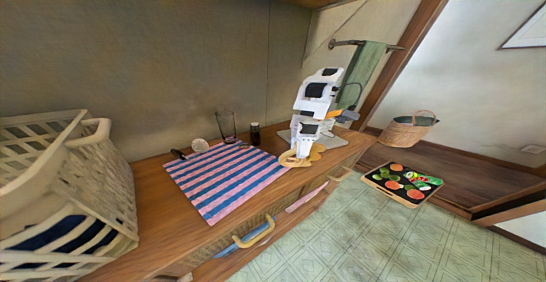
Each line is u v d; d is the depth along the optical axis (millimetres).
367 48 537
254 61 414
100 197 169
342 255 748
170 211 257
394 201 1035
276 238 786
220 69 376
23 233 104
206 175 335
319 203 899
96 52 249
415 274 677
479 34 1183
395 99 1776
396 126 1585
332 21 477
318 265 712
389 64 865
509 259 725
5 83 219
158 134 391
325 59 568
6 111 235
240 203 267
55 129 278
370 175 1264
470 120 1411
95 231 205
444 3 667
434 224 885
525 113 1183
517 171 1302
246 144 460
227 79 403
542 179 1210
